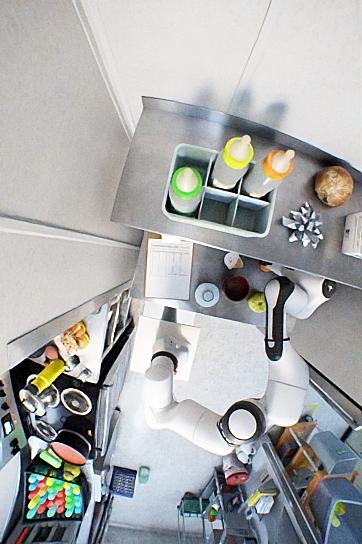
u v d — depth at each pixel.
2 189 0.165
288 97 0.248
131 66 0.241
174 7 0.139
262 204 0.342
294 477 1.427
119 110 0.367
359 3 0.123
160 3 0.138
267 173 0.255
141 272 0.815
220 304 0.840
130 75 0.267
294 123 0.307
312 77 0.183
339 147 0.317
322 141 0.324
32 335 0.282
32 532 0.854
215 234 0.394
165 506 2.098
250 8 0.130
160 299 0.829
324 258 0.407
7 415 0.659
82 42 0.159
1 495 0.736
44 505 0.846
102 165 0.392
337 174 0.336
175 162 0.317
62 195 0.289
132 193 0.380
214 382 1.843
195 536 2.198
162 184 0.380
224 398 1.867
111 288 0.698
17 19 0.111
